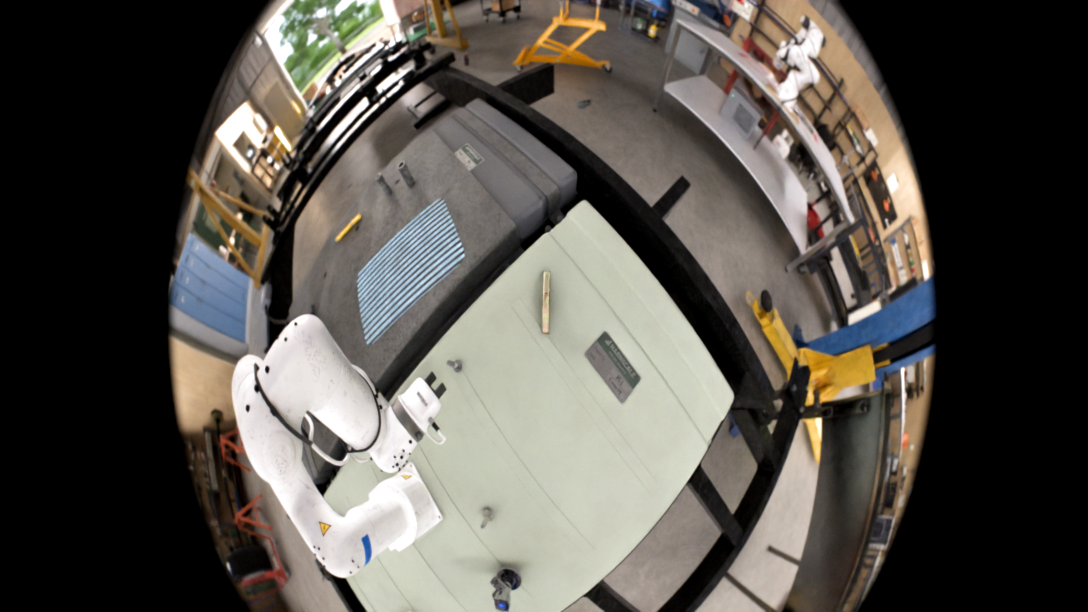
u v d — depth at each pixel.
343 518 0.170
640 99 1.533
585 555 0.349
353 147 1.536
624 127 1.403
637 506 0.374
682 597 0.382
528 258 0.501
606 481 0.390
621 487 0.386
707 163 1.357
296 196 0.661
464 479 0.391
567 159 0.596
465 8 3.113
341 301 0.478
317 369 0.132
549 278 0.450
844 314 0.775
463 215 0.526
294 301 0.487
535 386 0.437
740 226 1.218
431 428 0.414
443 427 0.415
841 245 0.601
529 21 2.230
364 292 0.480
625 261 0.499
